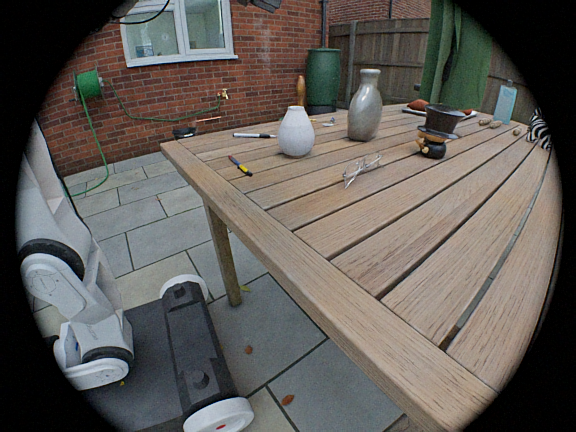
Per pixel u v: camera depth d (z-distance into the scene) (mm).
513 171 506
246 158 542
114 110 2528
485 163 544
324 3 3300
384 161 512
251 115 3607
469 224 311
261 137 683
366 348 177
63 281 382
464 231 298
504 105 936
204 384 591
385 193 388
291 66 3612
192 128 2989
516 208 345
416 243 282
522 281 221
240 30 2930
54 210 385
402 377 157
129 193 2038
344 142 635
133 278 1201
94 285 465
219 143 650
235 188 413
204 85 3012
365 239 306
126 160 2812
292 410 716
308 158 544
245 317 1017
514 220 317
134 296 1103
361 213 339
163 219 1674
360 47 4615
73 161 2480
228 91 3235
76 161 2501
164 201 1896
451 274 237
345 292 223
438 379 153
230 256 917
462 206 352
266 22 3066
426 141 525
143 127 2806
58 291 383
